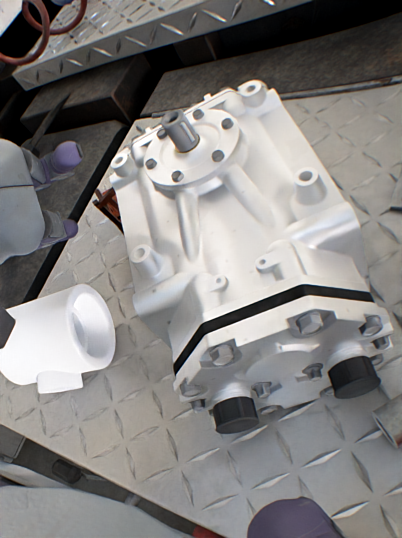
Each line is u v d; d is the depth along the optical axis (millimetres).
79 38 673
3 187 239
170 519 1312
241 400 277
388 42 410
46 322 409
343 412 304
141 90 695
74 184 652
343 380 241
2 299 623
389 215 339
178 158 293
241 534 312
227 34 577
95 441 428
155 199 317
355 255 244
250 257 250
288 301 222
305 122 435
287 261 231
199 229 282
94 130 686
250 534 90
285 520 84
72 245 580
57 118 766
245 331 232
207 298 254
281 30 534
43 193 687
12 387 531
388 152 361
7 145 253
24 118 808
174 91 601
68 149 287
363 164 373
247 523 313
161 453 381
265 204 257
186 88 587
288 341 231
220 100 305
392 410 265
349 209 224
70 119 754
